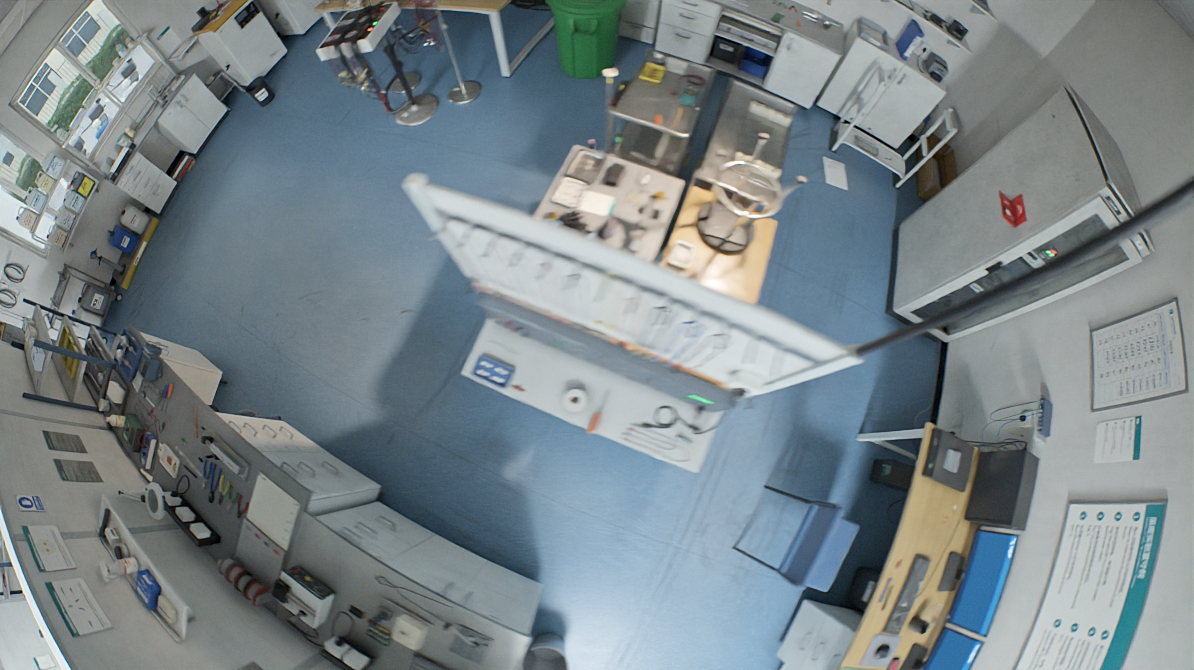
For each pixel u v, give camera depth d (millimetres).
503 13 3302
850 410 2416
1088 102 920
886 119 2655
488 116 2936
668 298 831
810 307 2574
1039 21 1042
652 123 1819
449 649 1349
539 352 1606
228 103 3212
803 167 2842
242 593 1225
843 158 2883
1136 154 612
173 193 2899
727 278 1708
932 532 1523
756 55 3006
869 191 2812
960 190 1861
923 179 2754
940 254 2014
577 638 2113
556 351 1607
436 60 3134
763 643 2077
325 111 3034
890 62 2137
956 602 1304
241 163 2943
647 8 2757
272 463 1524
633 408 1558
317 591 1320
